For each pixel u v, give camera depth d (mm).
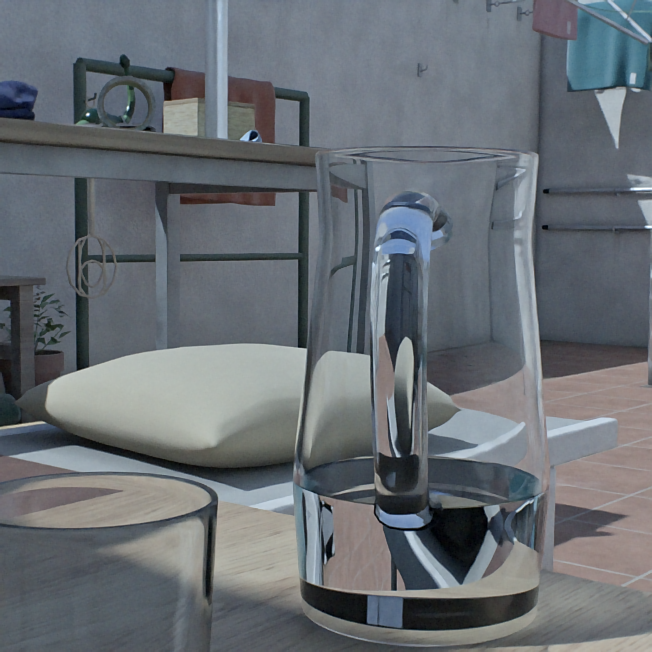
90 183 3738
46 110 4019
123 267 4332
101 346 4278
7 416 3464
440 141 5862
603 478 2901
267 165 2126
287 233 5022
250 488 1283
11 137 1657
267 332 4969
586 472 2972
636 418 3859
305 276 4643
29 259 4008
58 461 1420
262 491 1269
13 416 3480
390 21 5476
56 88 4044
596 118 6380
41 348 4073
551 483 1622
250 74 4779
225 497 1238
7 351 3557
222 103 2080
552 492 1626
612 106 6317
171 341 2634
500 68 6247
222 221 4714
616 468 3027
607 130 6345
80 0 4096
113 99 4240
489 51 6152
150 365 1459
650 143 6195
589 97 6398
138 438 1388
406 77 5604
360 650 495
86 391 1472
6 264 3938
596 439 1719
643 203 6243
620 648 501
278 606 552
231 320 4794
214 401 1321
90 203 3745
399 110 5579
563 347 6264
